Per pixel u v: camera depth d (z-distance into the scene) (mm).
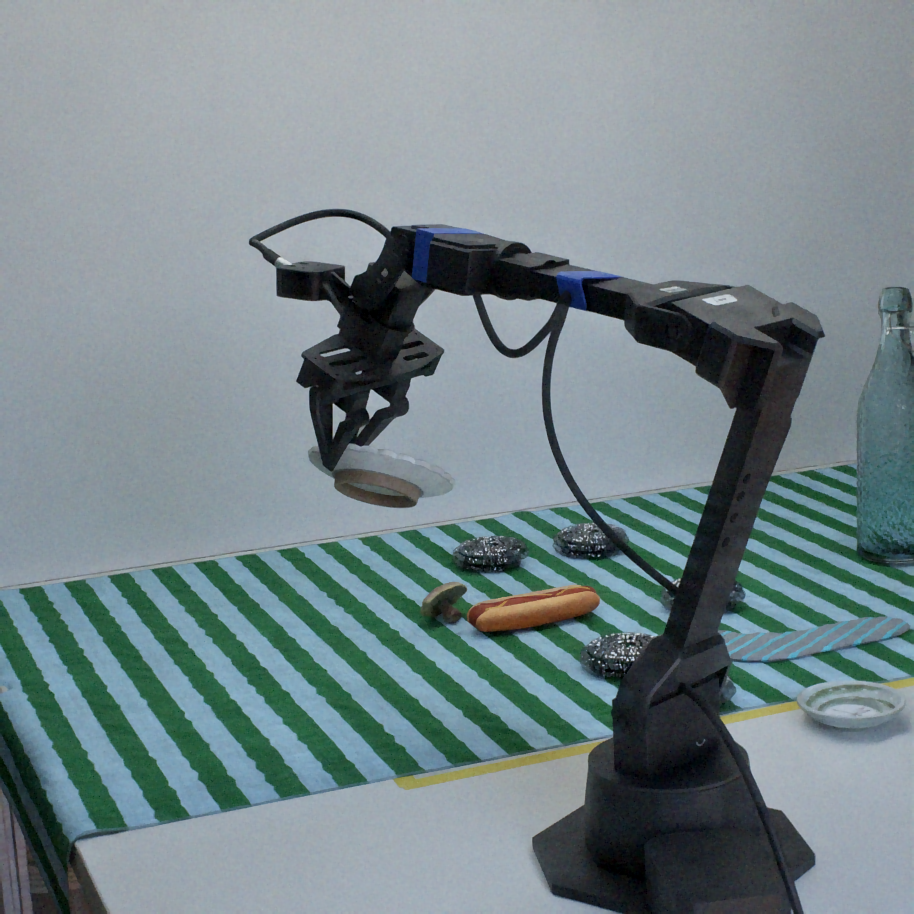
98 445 2360
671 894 1357
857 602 2127
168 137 2316
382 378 1616
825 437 2722
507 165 2475
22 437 2326
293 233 2394
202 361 2385
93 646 2115
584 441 2591
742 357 1349
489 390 2528
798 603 2134
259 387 2417
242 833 1623
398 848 1579
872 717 1741
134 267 2333
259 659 2044
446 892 1497
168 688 1973
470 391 2519
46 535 2359
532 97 2469
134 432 2373
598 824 1496
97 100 2279
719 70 2554
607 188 2530
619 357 2585
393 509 2513
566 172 2506
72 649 2109
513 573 2297
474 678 1955
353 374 1598
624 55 2502
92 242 2309
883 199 2680
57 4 2241
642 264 2570
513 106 2462
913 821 1578
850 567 2252
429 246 1553
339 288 1654
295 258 2401
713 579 1438
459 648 2046
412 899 1489
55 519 2359
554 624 2107
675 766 1499
